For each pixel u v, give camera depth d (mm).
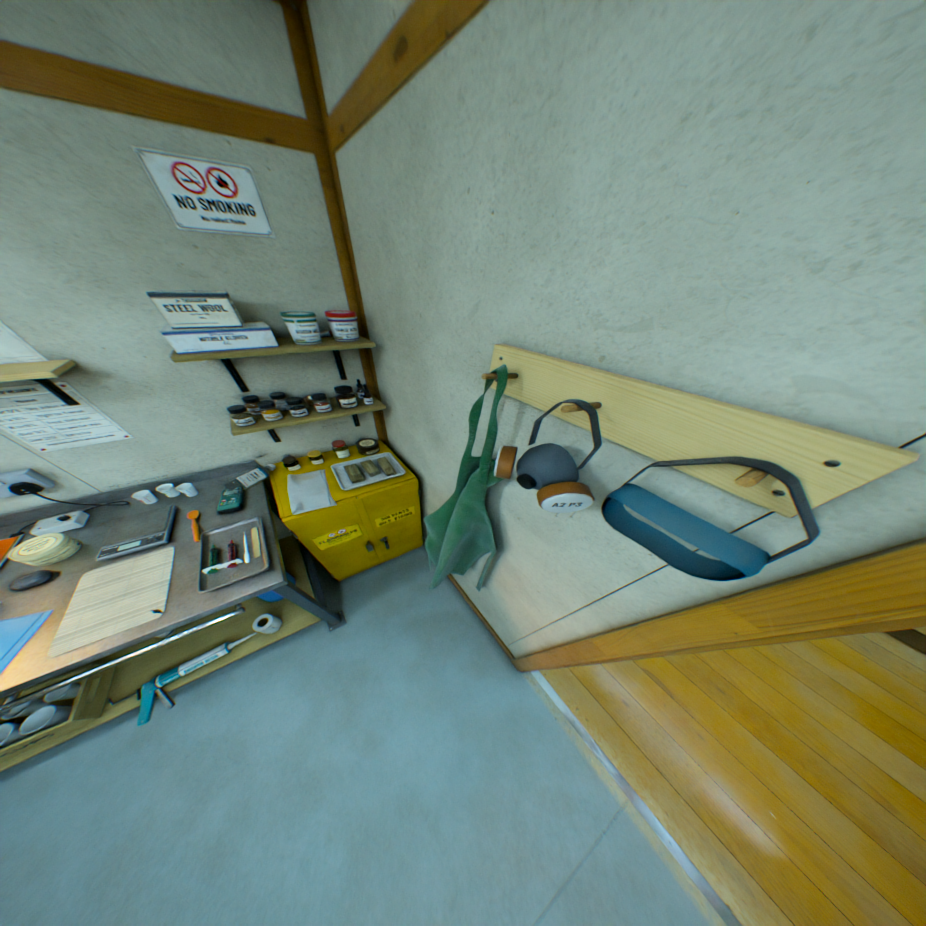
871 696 1199
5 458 788
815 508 247
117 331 716
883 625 241
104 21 458
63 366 671
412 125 433
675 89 212
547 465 395
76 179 544
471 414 523
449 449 846
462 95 348
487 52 305
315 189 706
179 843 838
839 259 186
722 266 231
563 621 720
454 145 387
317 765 980
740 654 1320
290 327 786
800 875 827
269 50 545
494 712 1115
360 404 1089
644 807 924
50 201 547
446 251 490
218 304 673
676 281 258
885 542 222
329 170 693
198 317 675
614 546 463
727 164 207
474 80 329
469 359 570
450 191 427
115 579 752
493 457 657
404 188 510
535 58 273
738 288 229
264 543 850
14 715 903
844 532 239
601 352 343
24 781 928
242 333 728
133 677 1028
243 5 502
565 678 1218
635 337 305
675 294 263
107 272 642
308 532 1063
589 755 1022
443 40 335
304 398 1042
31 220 551
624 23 218
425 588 1548
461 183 405
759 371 239
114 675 1031
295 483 1110
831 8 156
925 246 162
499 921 752
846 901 794
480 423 640
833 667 1287
